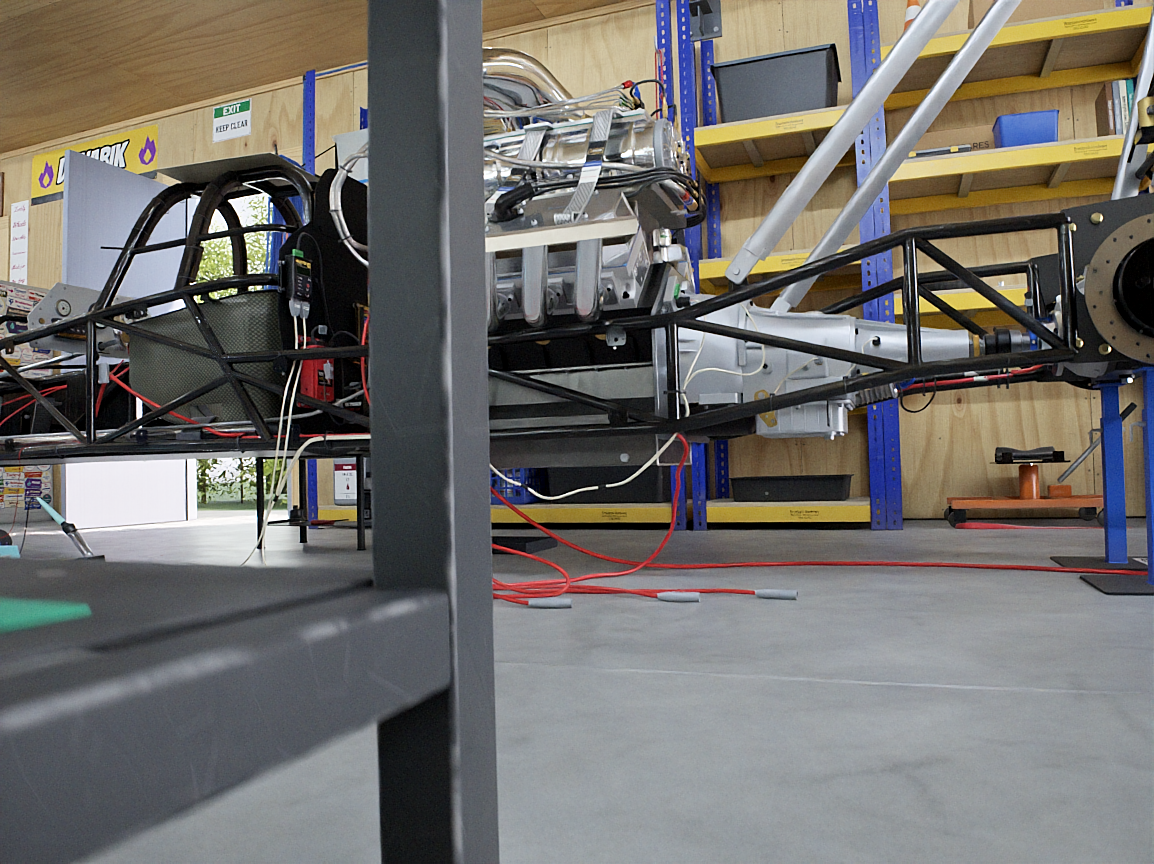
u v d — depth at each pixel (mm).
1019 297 3068
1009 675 1010
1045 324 1865
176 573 394
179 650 232
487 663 373
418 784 350
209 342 2311
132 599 310
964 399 3626
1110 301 1575
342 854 579
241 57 4629
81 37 4310
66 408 3372
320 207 2413
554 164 2076
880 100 1753
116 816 192
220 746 224
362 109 4669
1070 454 3475
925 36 1728
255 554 2852
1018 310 1694
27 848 171
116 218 4678
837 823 611
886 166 2270
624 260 1902
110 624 257
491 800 371
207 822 634
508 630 1404
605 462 2065
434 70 355
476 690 363
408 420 355
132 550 3090
